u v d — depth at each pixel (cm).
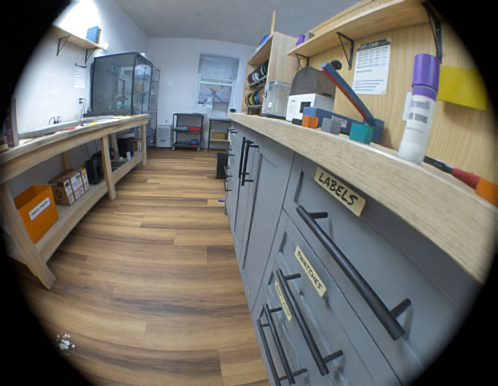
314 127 27.2
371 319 12.7
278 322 35.3
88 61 115.4
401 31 35.4
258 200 58.7
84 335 36.2
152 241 108.7
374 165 12.0
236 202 95.5
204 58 307.3
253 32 251.9
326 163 18.3
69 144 71.2
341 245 20.8
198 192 189.2
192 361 46.1
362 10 49.3
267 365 38.1
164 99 329.3
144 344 46.6
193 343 54.2
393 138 51.7
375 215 15.2
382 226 14.2
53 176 98.9
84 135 86.5
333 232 22.7
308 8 148.4
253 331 64.5
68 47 75.6
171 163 267.3
